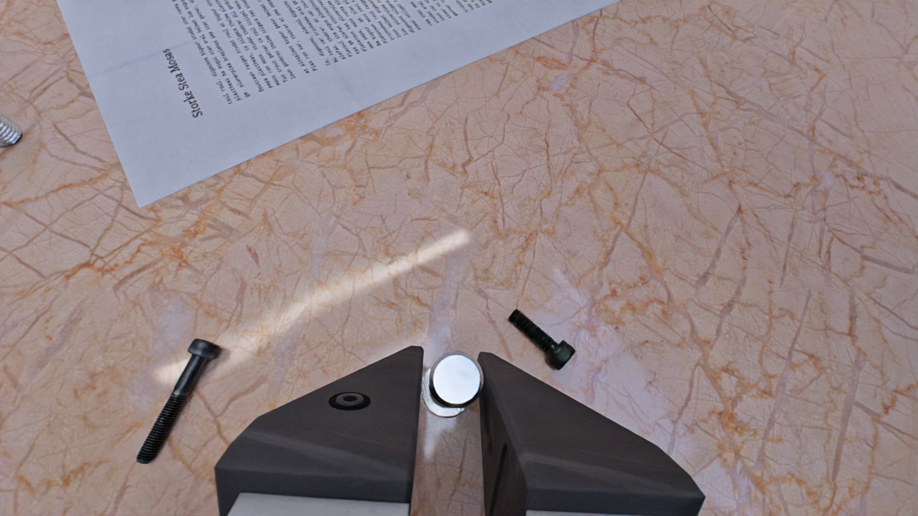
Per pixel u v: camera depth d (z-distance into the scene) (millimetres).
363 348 137
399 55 191
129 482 117
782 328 152
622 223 165
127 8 190
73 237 144
